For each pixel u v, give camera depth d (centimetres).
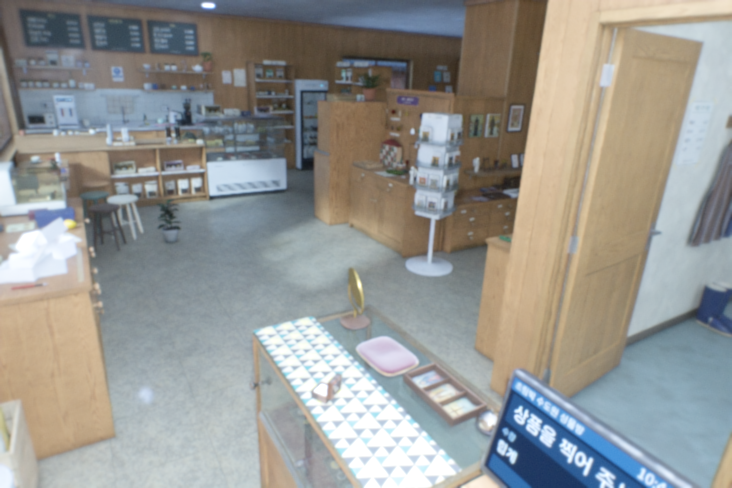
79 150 586.1
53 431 228.0
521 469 93.7
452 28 915.9
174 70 792.0
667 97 248.8
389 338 169.1
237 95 879.7
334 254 505.0
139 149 640.7
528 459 92.6
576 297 252.3
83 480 219.1
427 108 505.6
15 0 679.1
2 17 677.6
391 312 385.8
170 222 509.4
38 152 565.2
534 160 241.3
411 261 485.4
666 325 374.2
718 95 305.0
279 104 924.2
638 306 340.3
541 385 92.4
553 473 87.9
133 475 222.8
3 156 512.1
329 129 560.0
